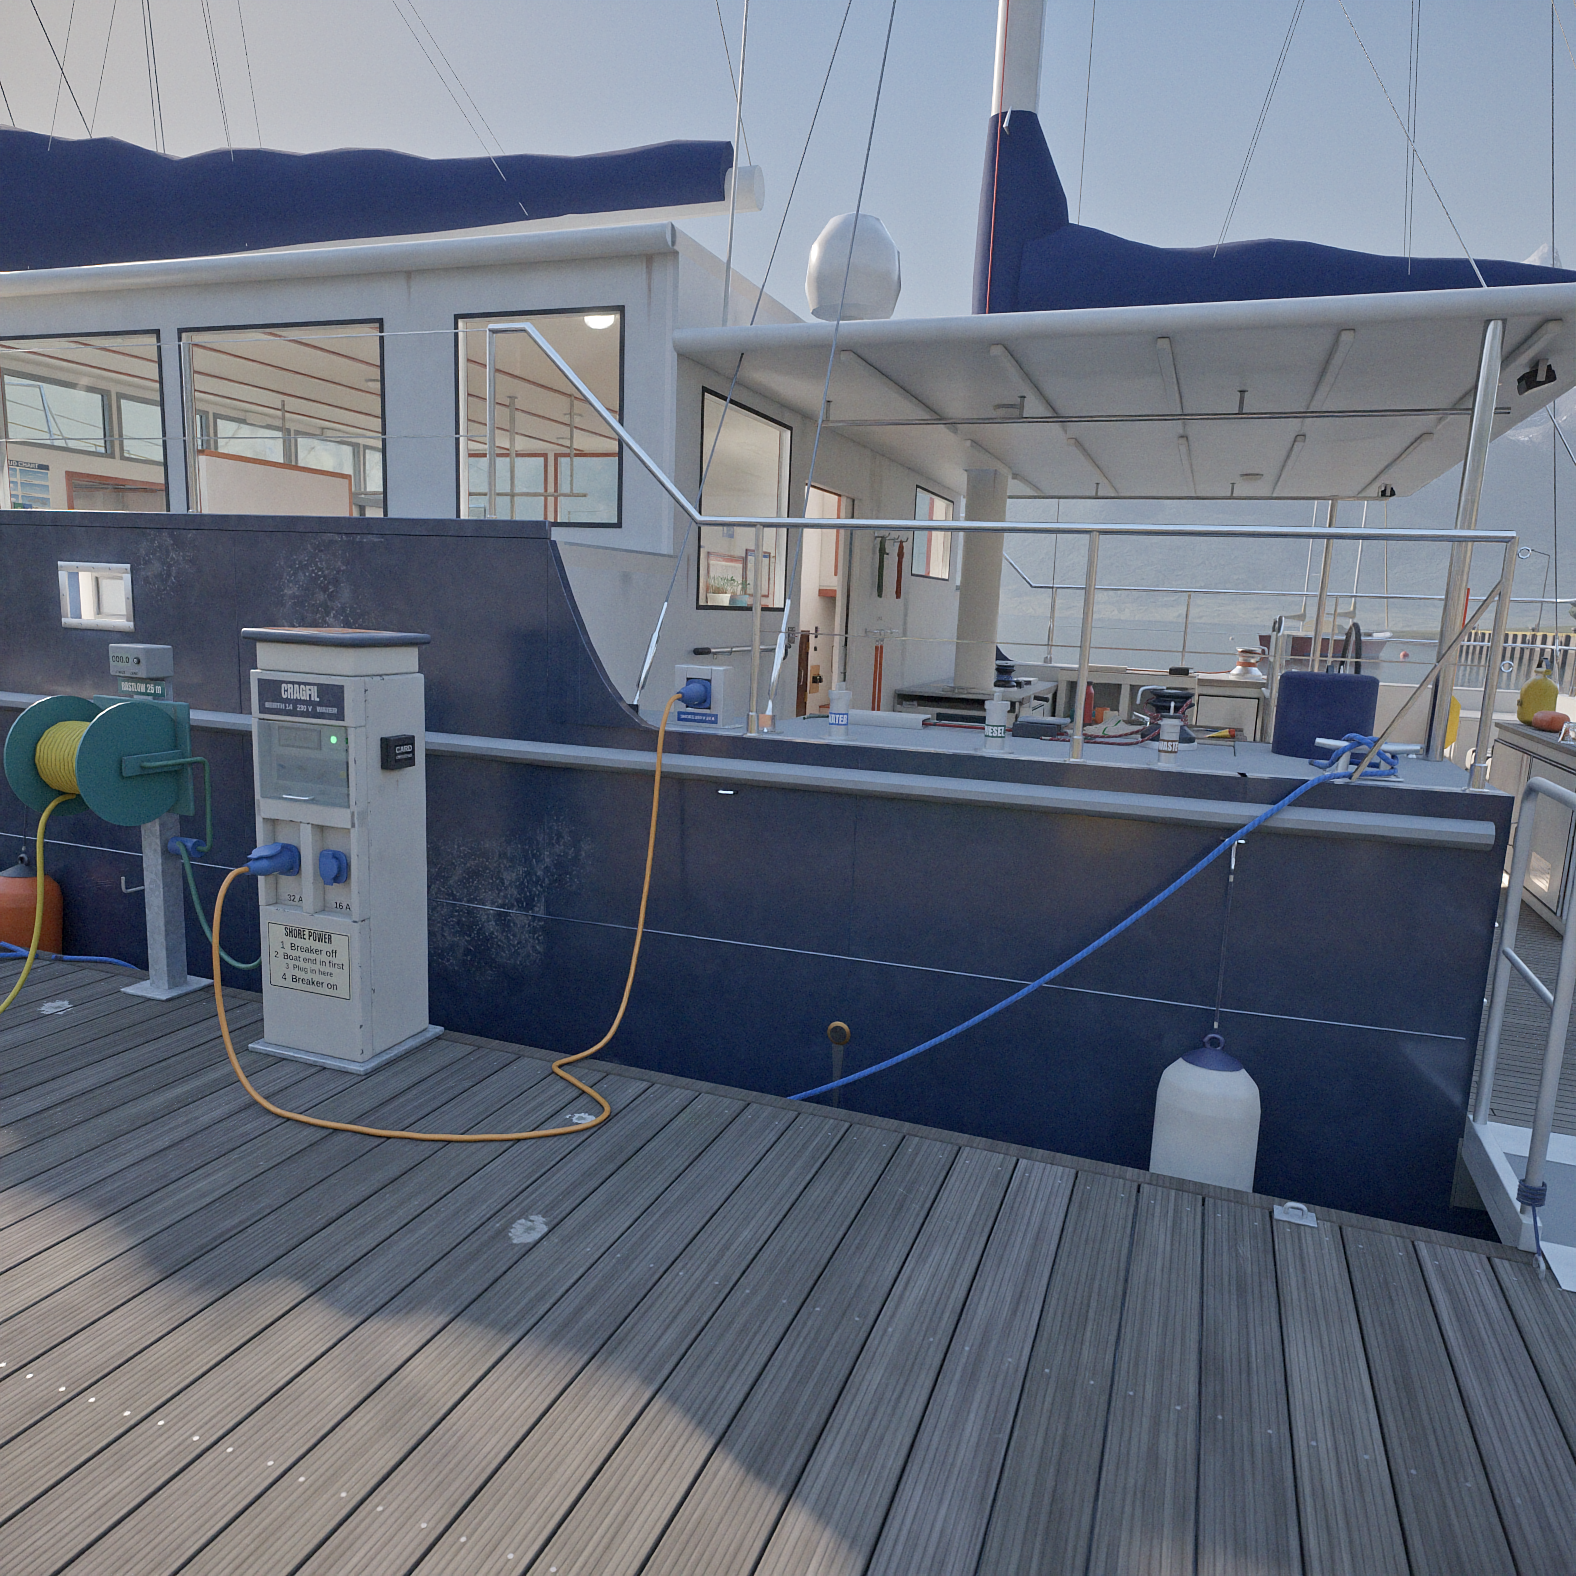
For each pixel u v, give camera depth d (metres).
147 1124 2.869
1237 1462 1.874
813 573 9.471
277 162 8.129
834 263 4.490
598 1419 1.906
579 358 6.277
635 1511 1.720
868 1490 1.779
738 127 4.212
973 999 3.431
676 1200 2.606
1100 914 3.276
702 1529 1.692
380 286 4.759
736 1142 2.897
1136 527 3.128
